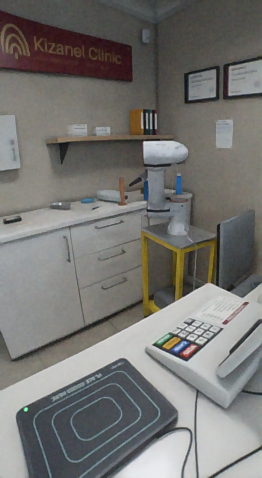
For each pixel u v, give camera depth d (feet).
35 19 4.569
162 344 1.681
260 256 5.956
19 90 4.809
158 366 1.633
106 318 6.604
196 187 6.990
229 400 1.259
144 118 6.399
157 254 6.878
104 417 1.225
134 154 7.270
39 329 5.118
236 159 5.790
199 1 5.213
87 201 6.202
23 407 1.257
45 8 4.621
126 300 6.594
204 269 7.547
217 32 5.116
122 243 5.987
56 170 5.921
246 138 5.429
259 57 4.554
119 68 6.002
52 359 5.206
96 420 1.207
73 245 5.155
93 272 5.668
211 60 5.459
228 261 4.643
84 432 1.142
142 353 1.749
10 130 4.693
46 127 5.445
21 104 4.929
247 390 1.405
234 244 4.745
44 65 4.861
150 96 7.019
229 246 4.577
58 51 4.943
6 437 1.149
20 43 4.442
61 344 5.660
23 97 4.907
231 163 5.927
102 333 6.054
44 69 4.889
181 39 5.893
